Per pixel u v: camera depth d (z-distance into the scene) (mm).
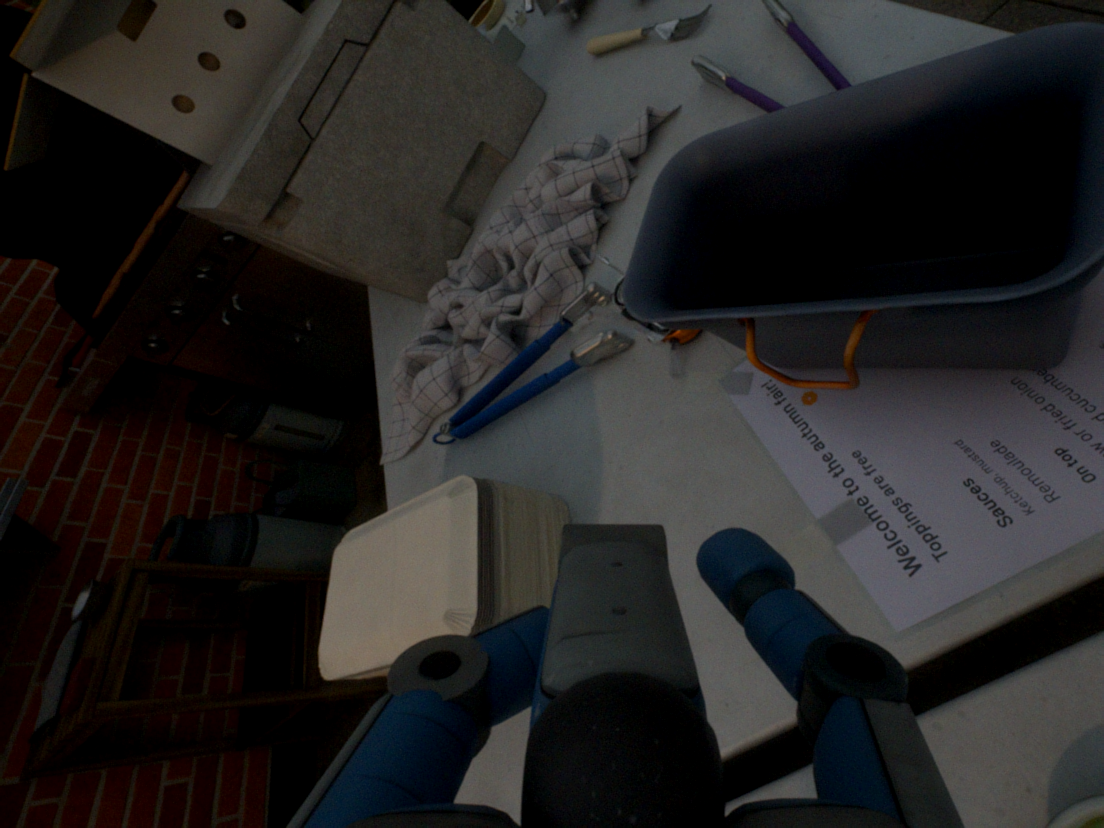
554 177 641
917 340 286
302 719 1838
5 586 1574
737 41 580
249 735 1588
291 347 2151
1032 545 269
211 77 824
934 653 280
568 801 53
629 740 56
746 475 380
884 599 299
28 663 1497
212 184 756
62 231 2179
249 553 1825
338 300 2069
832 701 119
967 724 259
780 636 139
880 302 215
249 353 2110
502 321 591
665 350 474
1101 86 201
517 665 126
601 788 53
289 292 1983
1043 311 222
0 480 1742
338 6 631
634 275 317
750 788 970
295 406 2379
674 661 70
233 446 2399
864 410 345
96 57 751
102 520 1857
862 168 294
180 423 2304
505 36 938
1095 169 191
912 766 100
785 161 306
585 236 580
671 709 60
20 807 1313
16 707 1423
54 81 738
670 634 76
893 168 287
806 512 344
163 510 2012
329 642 434
